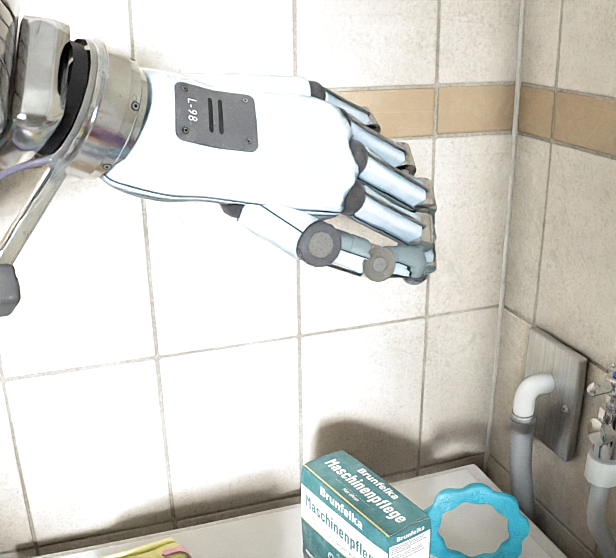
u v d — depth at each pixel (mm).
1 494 748
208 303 754
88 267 702
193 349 766
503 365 889
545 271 788
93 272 705
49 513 773
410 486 824
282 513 782
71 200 676
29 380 719
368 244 388
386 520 598
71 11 623
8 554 774
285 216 363
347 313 812
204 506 834
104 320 724
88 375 737
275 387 813
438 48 746
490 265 853
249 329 779
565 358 750
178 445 797
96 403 750
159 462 797
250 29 678
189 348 764
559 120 732
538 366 798
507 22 760
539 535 743
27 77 302
